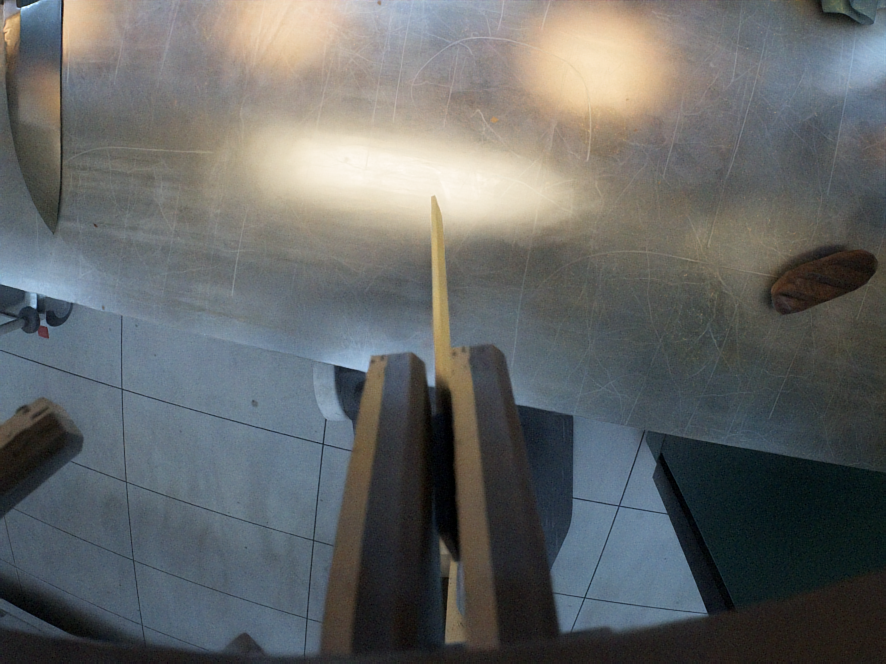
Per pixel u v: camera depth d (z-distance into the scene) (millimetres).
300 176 338
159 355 1396
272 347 369
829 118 290
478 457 70
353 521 62
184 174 346
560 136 315
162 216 355
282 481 1445
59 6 322
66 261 373
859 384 328
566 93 308
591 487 1346
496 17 301
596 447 1318
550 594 52
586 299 337
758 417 342
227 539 1522
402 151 327
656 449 1181
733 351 334
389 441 75
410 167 329
